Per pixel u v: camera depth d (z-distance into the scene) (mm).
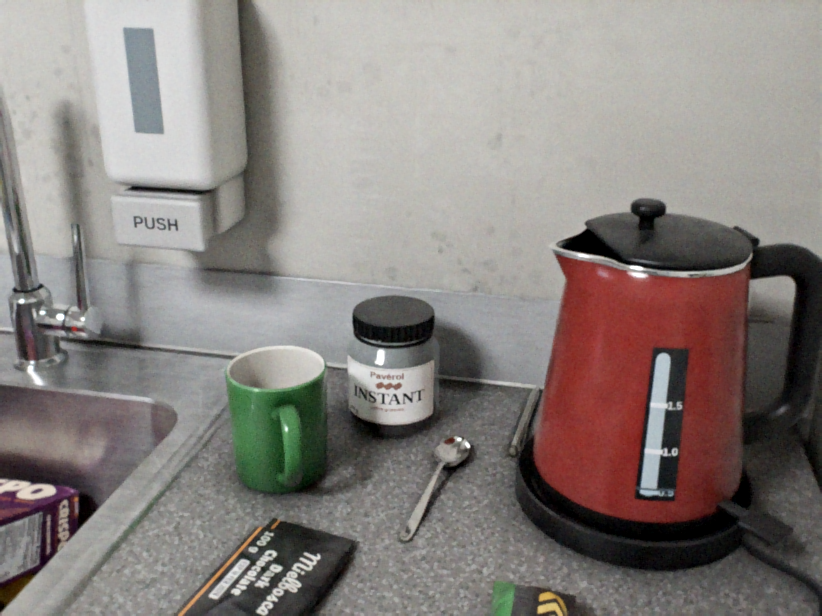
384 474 702
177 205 749
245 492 677
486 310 823
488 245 806
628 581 583
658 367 558
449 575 588
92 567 588
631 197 759
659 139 735
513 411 800
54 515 809
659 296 546
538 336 821
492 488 684
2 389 847
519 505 663
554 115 747
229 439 750
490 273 816
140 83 719
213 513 651
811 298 615
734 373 576
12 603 557
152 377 854
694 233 576
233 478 695
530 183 774
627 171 751
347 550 603
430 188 797
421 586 578
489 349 838
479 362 846
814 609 560
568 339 597
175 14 690
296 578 565
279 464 661
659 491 582
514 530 634
